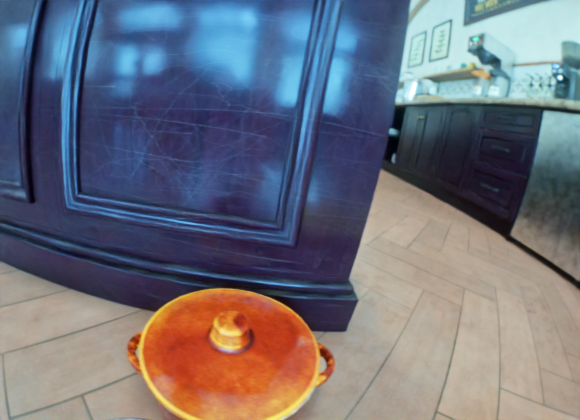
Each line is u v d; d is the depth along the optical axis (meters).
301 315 0.429
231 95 0.322
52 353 0.236
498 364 0.367
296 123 0.334
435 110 2.130
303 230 0.398
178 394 0.188
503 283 0.721
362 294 0.589
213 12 0.278
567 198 0.838
